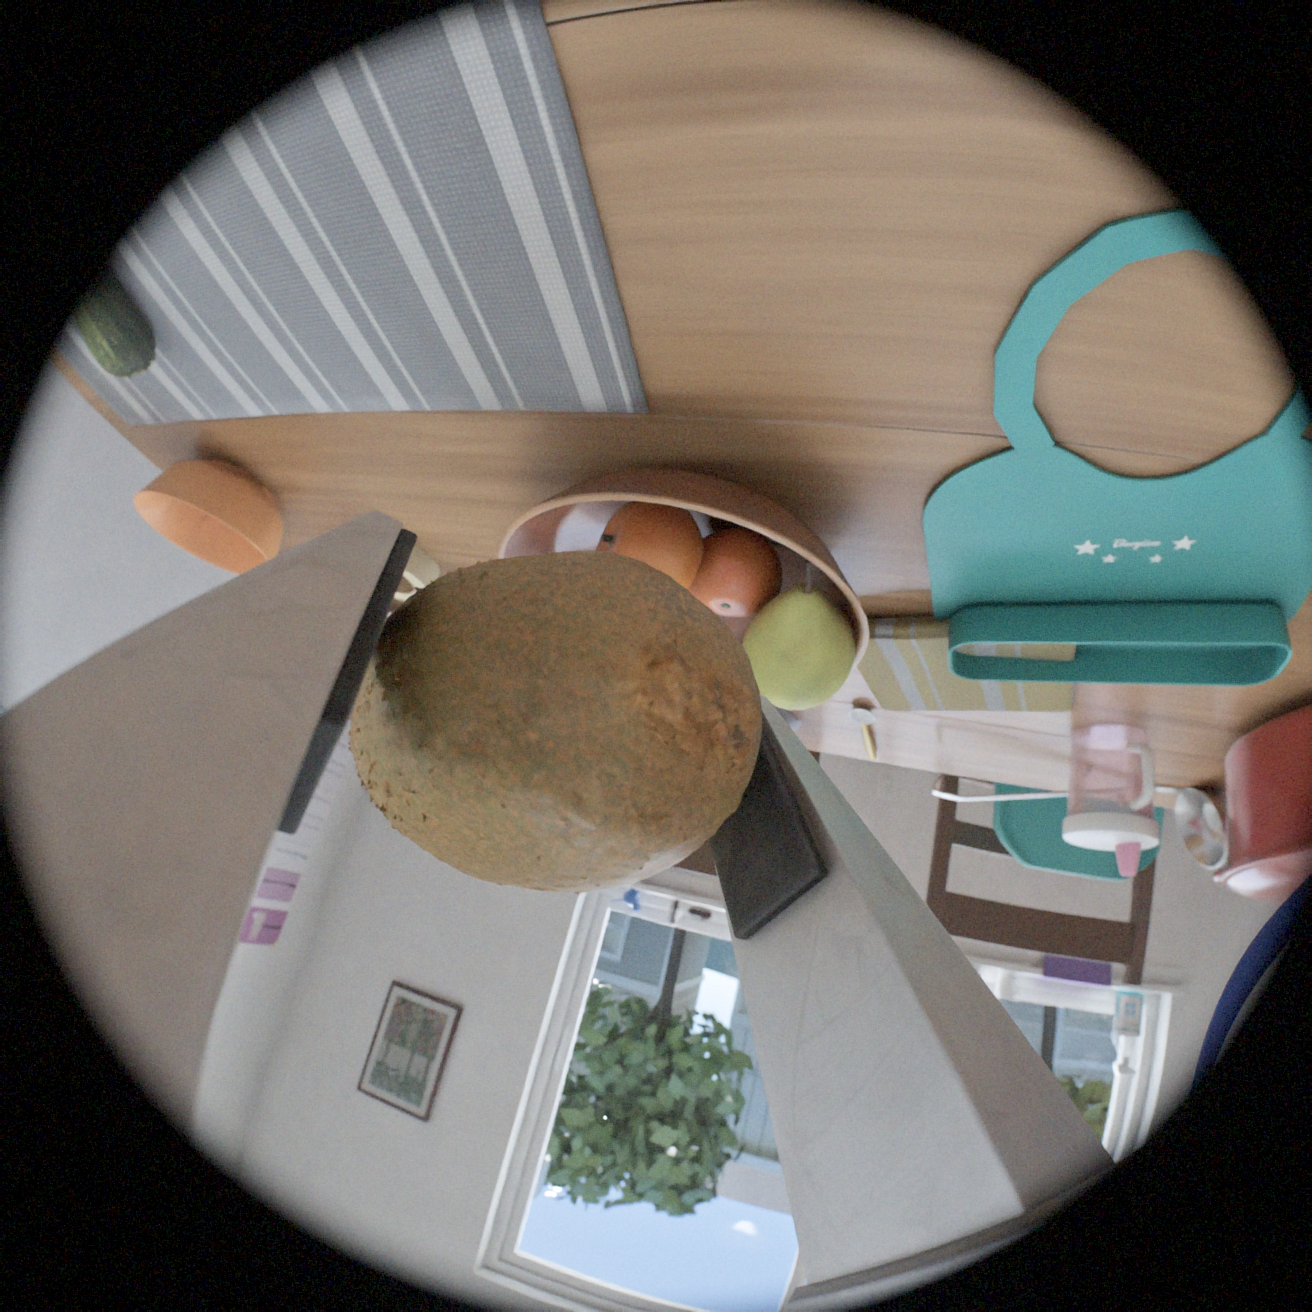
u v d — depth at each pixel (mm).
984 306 208
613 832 55
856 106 160
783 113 167
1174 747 481
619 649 55
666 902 2122
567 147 189
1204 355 193
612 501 345
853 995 56
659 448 322
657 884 2072
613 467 345
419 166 204
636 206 207
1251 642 283
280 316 287
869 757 665
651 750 55
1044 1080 51
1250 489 234
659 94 170
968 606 373
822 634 306
